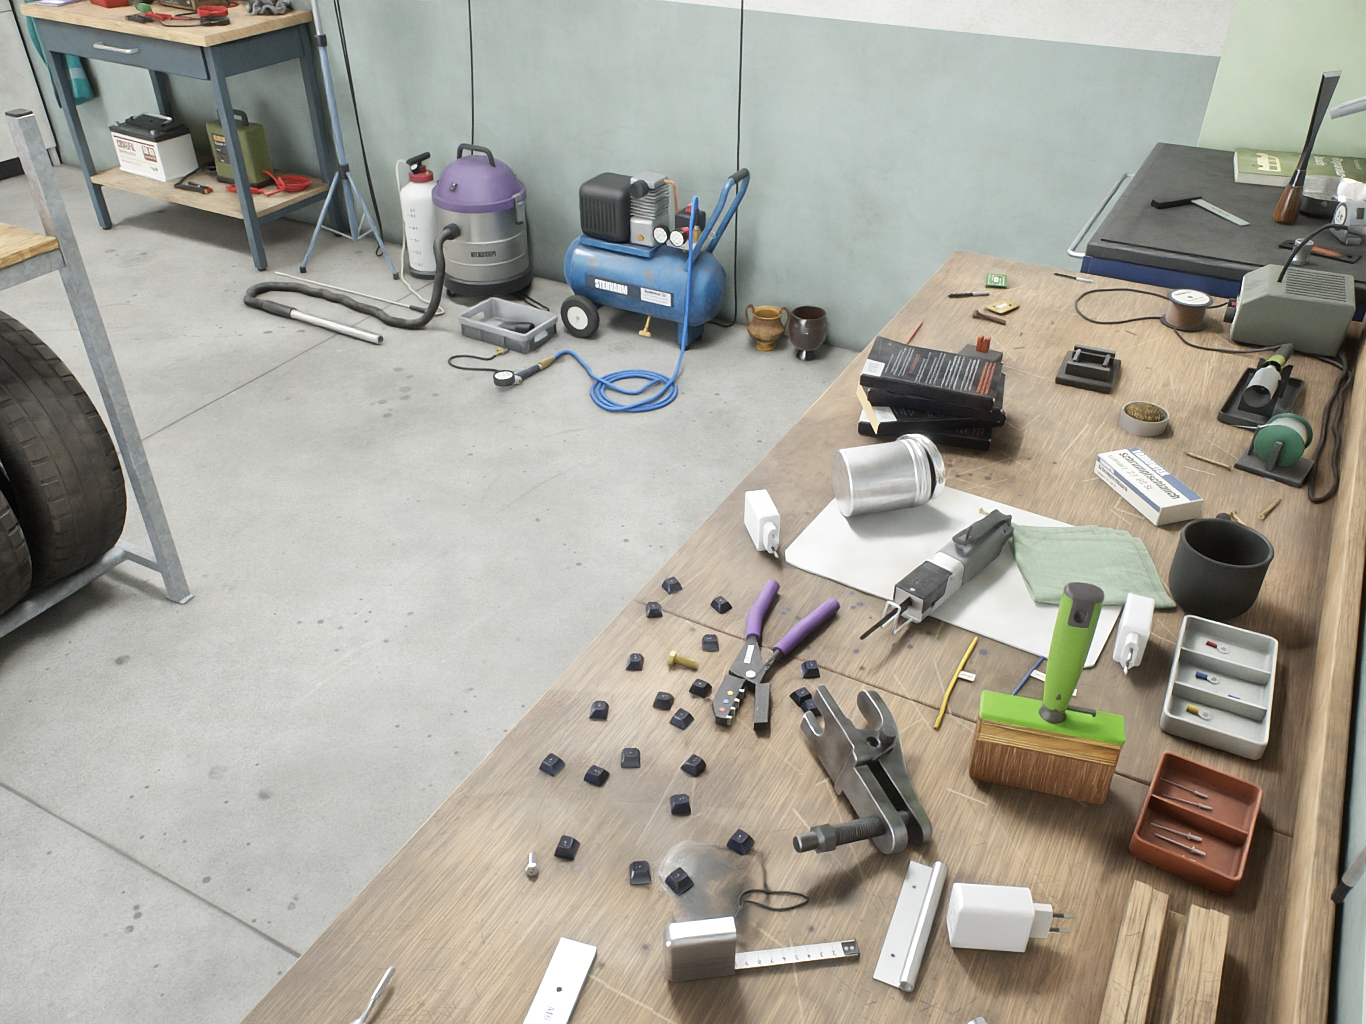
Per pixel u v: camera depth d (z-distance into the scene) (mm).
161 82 4706
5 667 2493
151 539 2583
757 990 868
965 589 1270
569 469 3164
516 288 4039
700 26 3474
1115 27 2928
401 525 2938
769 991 868
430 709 2381
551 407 3458
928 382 1498
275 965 1890
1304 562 1319
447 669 2483
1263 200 2188
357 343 3822
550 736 1087
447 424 3372
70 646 2549
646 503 3023
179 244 4554
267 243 4569
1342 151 2426
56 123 5249
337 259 4434
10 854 2081
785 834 991
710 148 3664
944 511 1398
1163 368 1722
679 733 1091
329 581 2743
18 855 2078
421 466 3177
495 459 3208
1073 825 1000
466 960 890
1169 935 892
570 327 3852
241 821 2138
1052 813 1011
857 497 1339
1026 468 1487
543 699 1129
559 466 3177
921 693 1137
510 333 3726
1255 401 1563
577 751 1071
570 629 2594
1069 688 962
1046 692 976
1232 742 1062
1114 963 863
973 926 879
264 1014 854
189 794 2193
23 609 2499
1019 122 3157
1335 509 1408
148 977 1874
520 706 2388
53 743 2306
